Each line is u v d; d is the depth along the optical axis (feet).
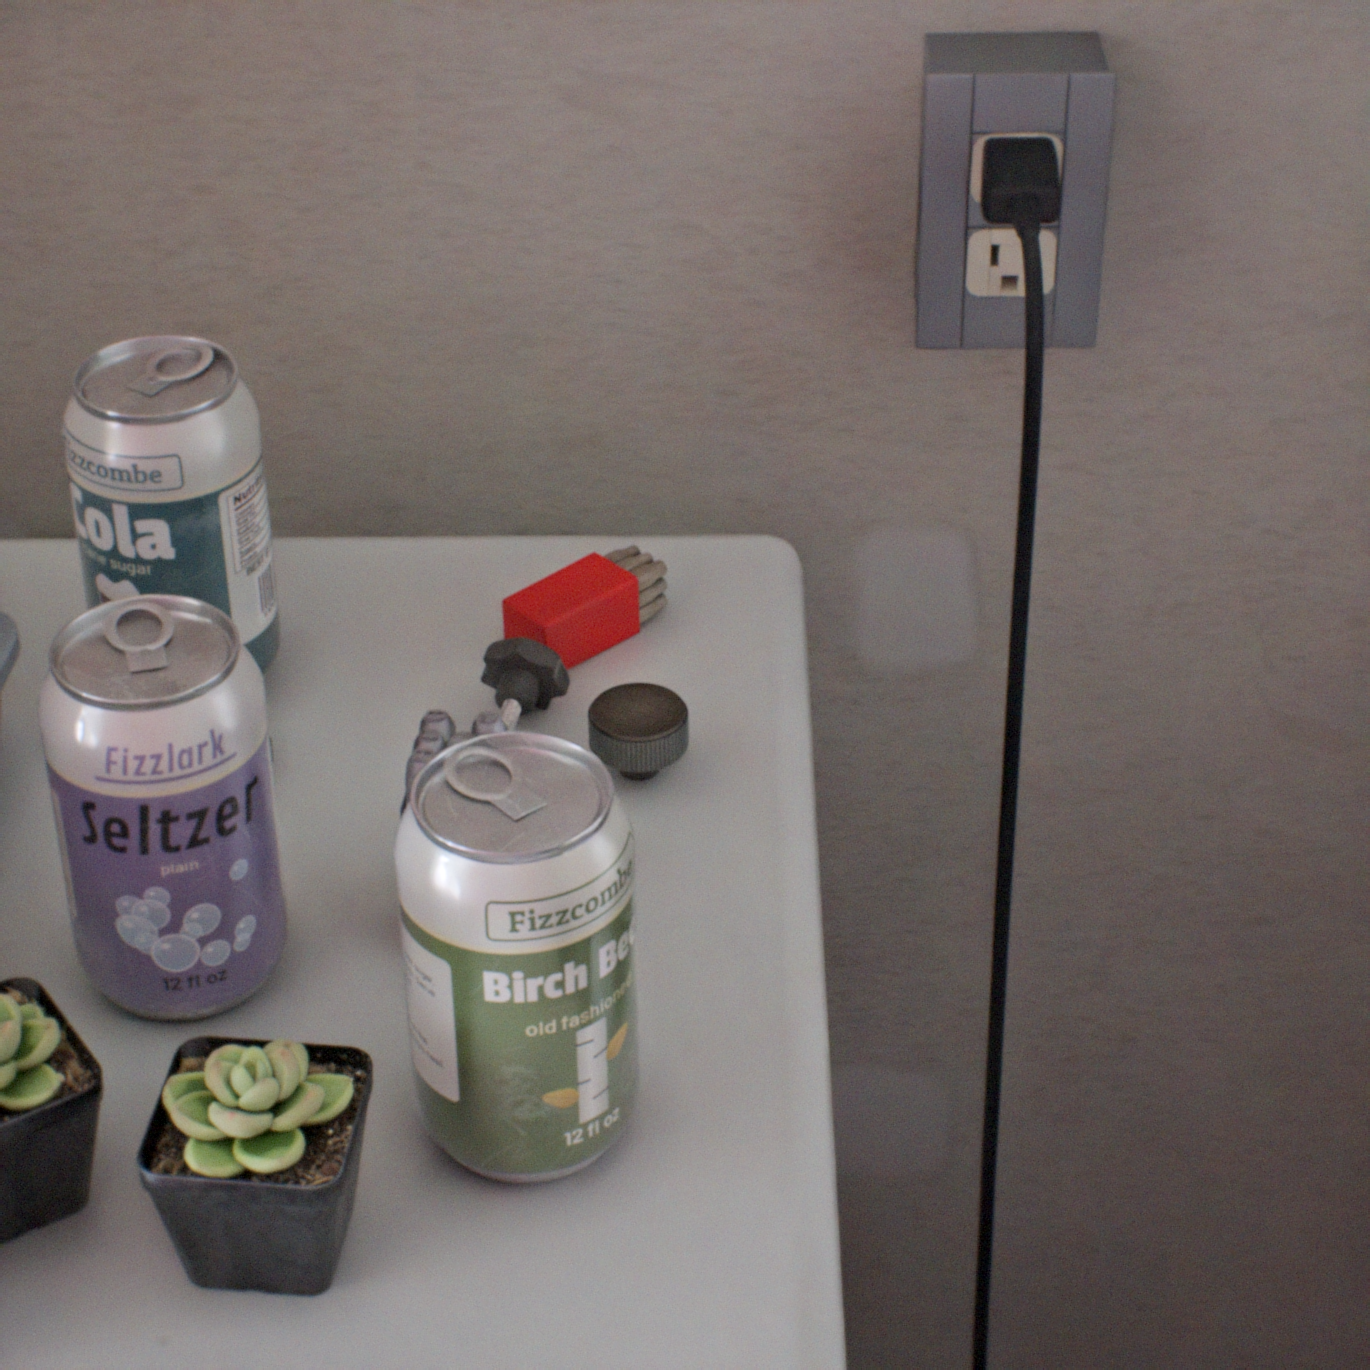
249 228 3.972
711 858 3.284
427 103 3.871
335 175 3.929
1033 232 3.605
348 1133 2.732
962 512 4.217
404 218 3.963
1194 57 3.831
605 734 3.338
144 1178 2.678
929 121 3.726
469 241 3.982
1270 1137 4.888
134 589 3.384
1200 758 4.457
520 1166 2.841
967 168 3.762
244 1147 2.692
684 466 4.176
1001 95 3.706
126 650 2.922
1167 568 4.268
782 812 3.352
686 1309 2.752
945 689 4.388
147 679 2.888
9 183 3.937
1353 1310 5.114
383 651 3.610
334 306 4.037
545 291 4.023
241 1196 2.669
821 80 3.851
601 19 3.805
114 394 3.330
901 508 4.213
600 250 3.989
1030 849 4.555
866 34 3.815
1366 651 4.347
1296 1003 4.726
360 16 3.804
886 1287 5.087
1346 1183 4.946
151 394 3.324
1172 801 4.502
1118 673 4.371
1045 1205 4.977
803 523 4.228
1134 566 4.266
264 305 4.037
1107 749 4.448
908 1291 5.092
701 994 3.103
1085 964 4.683
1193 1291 5.089
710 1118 2.955
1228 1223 4.999
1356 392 4.106
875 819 4.524
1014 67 3.722
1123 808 4.510
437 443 4.157
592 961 2.731
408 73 3.848
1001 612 4.312
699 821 3.337
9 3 3.796
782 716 3.501
